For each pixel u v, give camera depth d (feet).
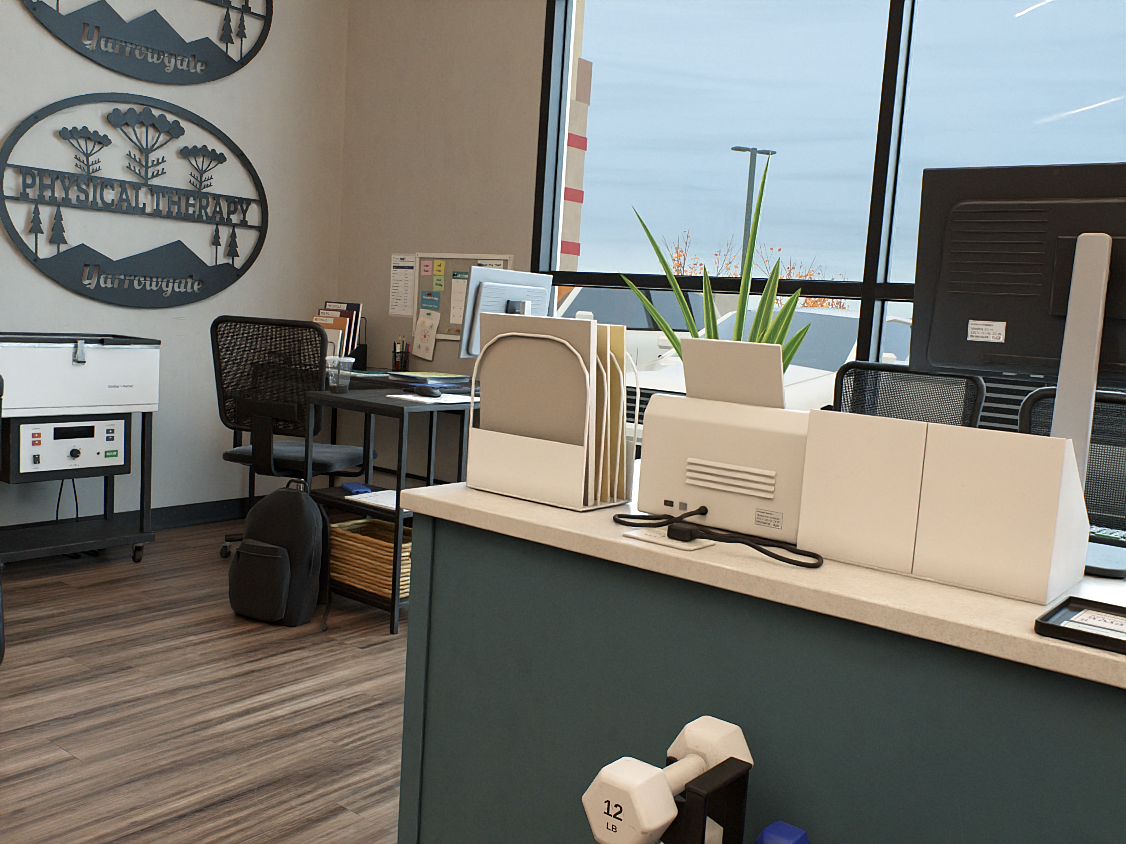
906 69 11.231
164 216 14.431
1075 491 4.257
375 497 11.613
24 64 12.829
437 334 15.550
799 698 4.334
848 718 4.201
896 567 4.463
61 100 13.151
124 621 10.883
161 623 10.895
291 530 10.990
